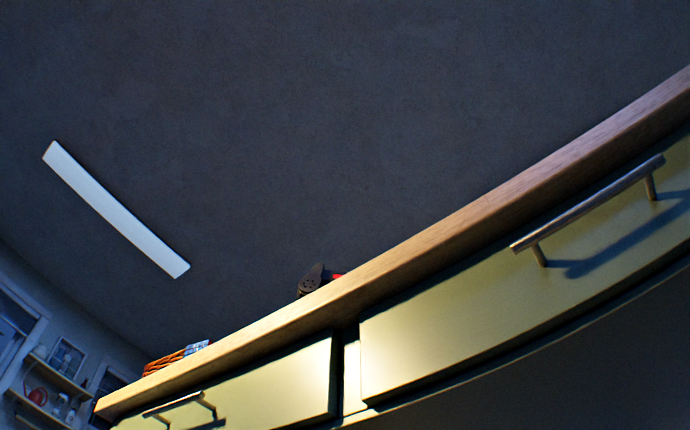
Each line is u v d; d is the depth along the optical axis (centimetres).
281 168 216.8
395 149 209.0
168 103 195.9
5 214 240.6
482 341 34.2
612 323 29.5
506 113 195.2
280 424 42.6
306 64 184.8
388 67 184.7
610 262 30.4
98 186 218.6
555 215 38.5
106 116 199.4
